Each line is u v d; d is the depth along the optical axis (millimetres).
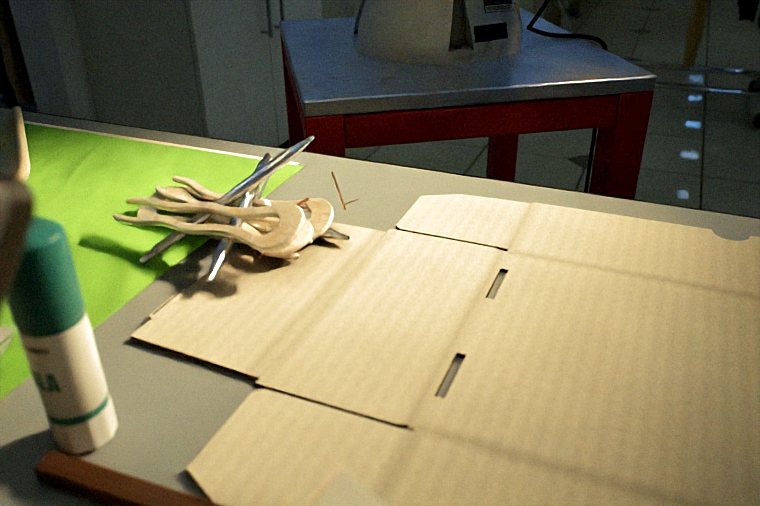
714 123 2948
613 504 249
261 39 2315
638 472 262
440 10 724
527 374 313
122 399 308
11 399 309
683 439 276
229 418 292
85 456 278
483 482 259
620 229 432
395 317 354
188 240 434
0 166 521
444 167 2583
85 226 453
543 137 2840
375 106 653
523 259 402
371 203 479
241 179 516
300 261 405
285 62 945
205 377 320
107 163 549
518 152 2704
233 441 280
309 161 548
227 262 406
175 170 533
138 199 437
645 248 411
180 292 378
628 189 750
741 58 3872
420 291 374
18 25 2113
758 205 2256
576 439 277
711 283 376
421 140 680
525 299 366
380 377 313
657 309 355
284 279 388
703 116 3030
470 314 355
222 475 264
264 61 2357
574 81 678
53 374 258
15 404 306
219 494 256
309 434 282
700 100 3227
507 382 308
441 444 276
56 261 241
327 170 531
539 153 2687
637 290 371
